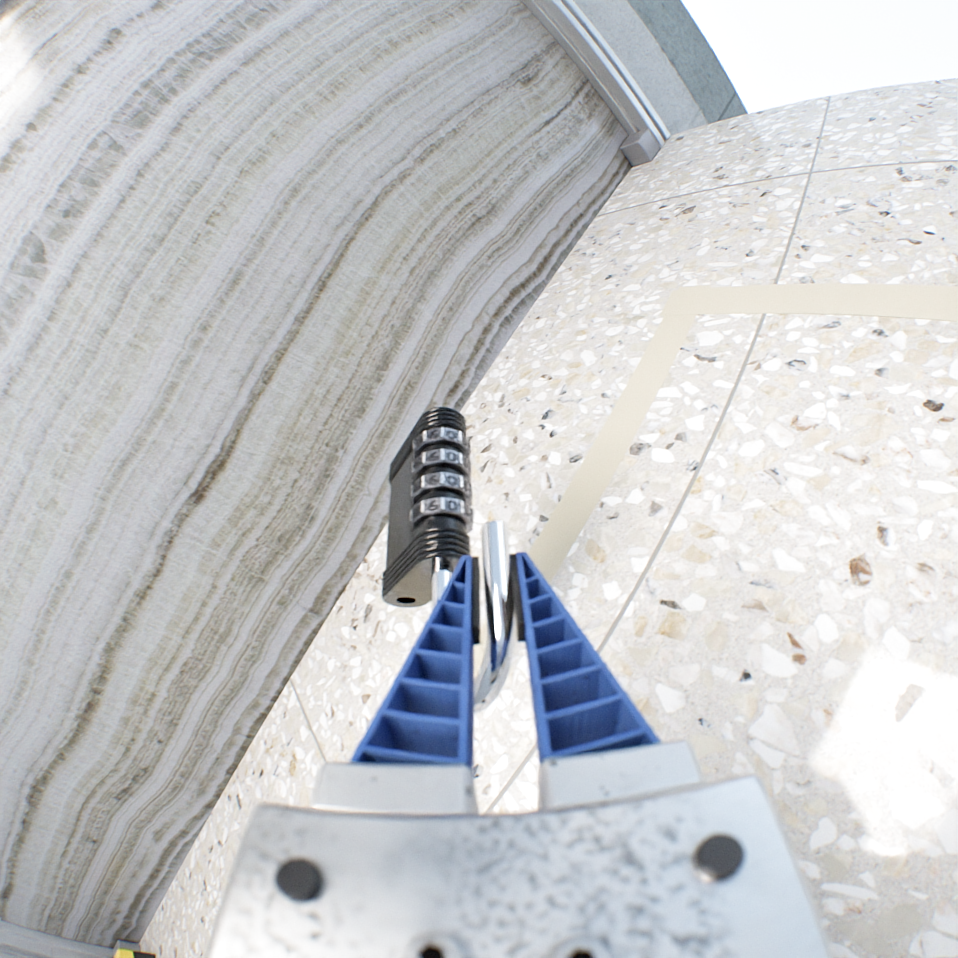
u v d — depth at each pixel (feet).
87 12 0.637
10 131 0.653
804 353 0.805
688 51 2.375
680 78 2.370
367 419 1.459
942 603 0.437
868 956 0.247
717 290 1.072
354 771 0.232
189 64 0.883
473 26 1.304
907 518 0.529
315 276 1.274
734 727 0.569
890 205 0.773
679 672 0.679
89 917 1.041
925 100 0.778
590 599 0.878
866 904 0.297
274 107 1.065
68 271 0.882
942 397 0.551
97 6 0.646
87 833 1.068
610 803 0.167
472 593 0.414
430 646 0.370
